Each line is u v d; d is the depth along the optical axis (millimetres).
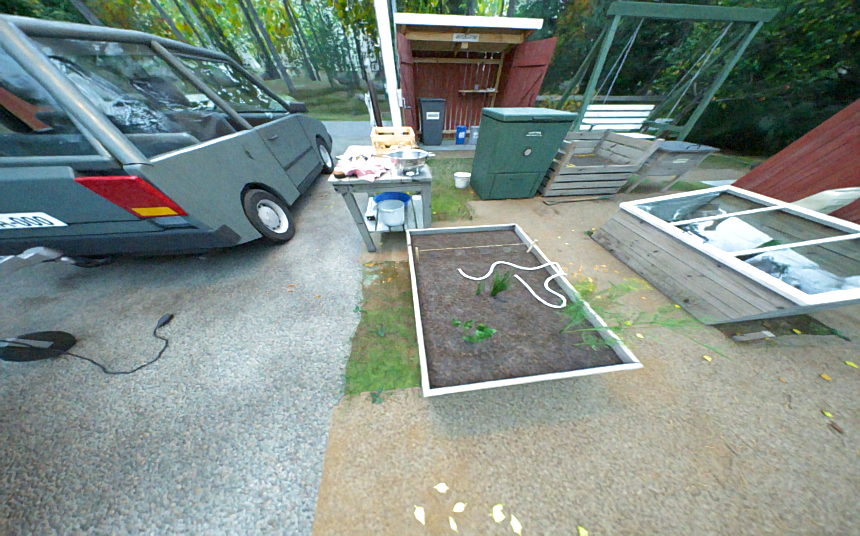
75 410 897
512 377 715
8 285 1432
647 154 2239
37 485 731
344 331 1191
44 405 910
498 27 2975
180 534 655
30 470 759
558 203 2486
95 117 784
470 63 3891
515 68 3461
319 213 2247
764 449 820
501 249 1263
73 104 752
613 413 906
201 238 1157
